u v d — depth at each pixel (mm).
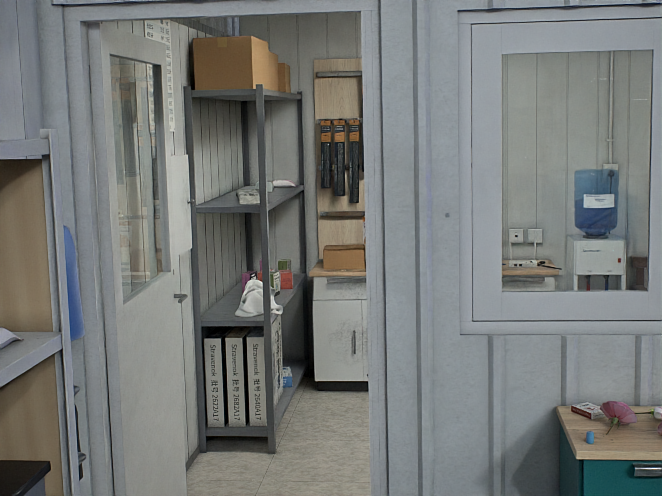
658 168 2918
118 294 3250
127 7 3010
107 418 3250
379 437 3122
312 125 6280
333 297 5993
